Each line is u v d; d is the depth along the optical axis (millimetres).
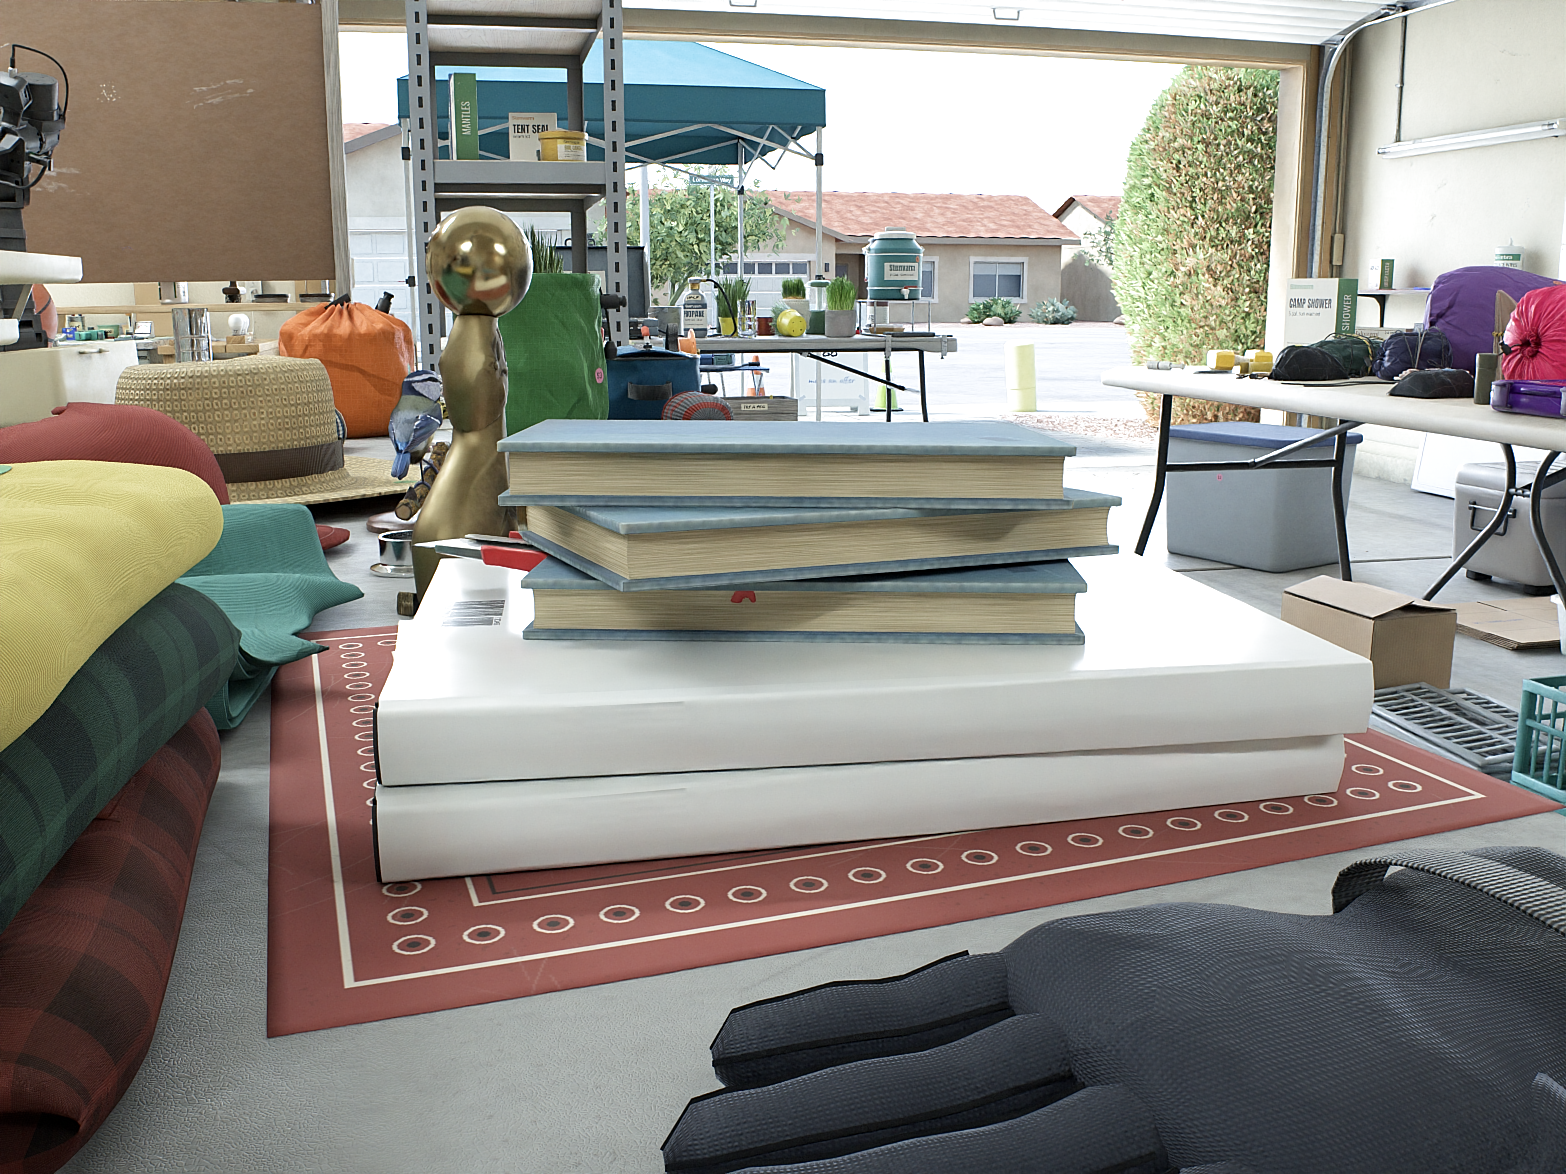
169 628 362
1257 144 8604
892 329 5711
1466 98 6158
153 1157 259
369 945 347
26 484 360
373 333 1603
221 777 470
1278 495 4447
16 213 2271
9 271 1531
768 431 496
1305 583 3241
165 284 3046
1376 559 4763
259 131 3000
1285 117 7119
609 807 390
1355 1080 223
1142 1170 221
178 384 1051
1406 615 2989
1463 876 288
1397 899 311
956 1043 257
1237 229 8520
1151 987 255
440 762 388
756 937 353
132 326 5545
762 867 396
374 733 384
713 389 2448
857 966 337
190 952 343
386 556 815
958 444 447
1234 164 8465
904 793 411
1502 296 2559
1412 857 305
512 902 373
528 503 444
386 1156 261
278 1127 269
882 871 393
